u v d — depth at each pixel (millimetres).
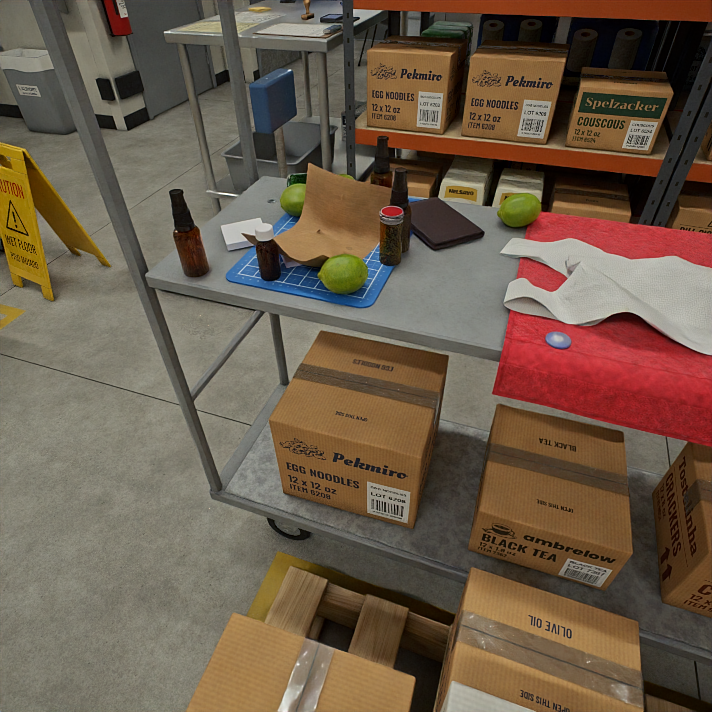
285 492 1177
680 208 1827
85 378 1826
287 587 1113
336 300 714
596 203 1971
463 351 659
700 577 895
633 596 999
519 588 823
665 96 1624
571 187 2084
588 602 992
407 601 1224
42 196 2128
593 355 616
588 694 711
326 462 1037
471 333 659
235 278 761
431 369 1104
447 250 817
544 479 1012
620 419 618
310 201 853
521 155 1868
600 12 1528
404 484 1005
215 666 730
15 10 3522
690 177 1727
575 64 2291
